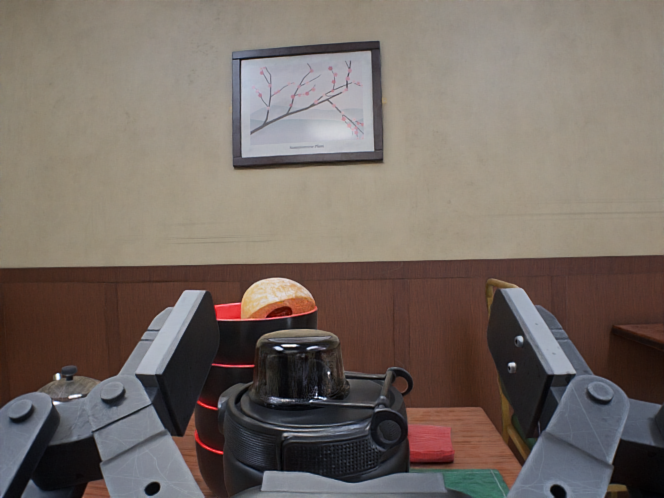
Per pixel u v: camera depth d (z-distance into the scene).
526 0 1.509
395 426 0.138
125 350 1.670
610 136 1.484
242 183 1.621
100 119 1.680
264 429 0.128
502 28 1.519
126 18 1.668
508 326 0.109
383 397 0.137
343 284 1.580
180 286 1.643
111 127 1.675
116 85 1.673
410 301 1.556
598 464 0.060
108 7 1.676
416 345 1.555
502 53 1.520
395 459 0.138
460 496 0.064
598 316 1.488
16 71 1.723
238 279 1.618
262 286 0.468
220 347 0.418
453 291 1.540
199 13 1.635
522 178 1.518
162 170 1.654
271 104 1.595
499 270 1.521
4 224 1.732
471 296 1.534
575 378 0.083
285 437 0.124
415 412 0.745
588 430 0.072
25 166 1.719
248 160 1.592
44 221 1.710
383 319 1.566
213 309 0.126
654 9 1.458
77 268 1.687
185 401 0.102
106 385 0.083
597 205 1.491
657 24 1.458
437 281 1.546
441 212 1.548
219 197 1.631
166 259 1.655
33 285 1.712
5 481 0.064
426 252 1.555
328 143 1.575
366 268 1.569
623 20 1.472
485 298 1.529
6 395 1.731
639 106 1.471
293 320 0.434
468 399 1.537
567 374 0.086
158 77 1.654
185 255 1.646
